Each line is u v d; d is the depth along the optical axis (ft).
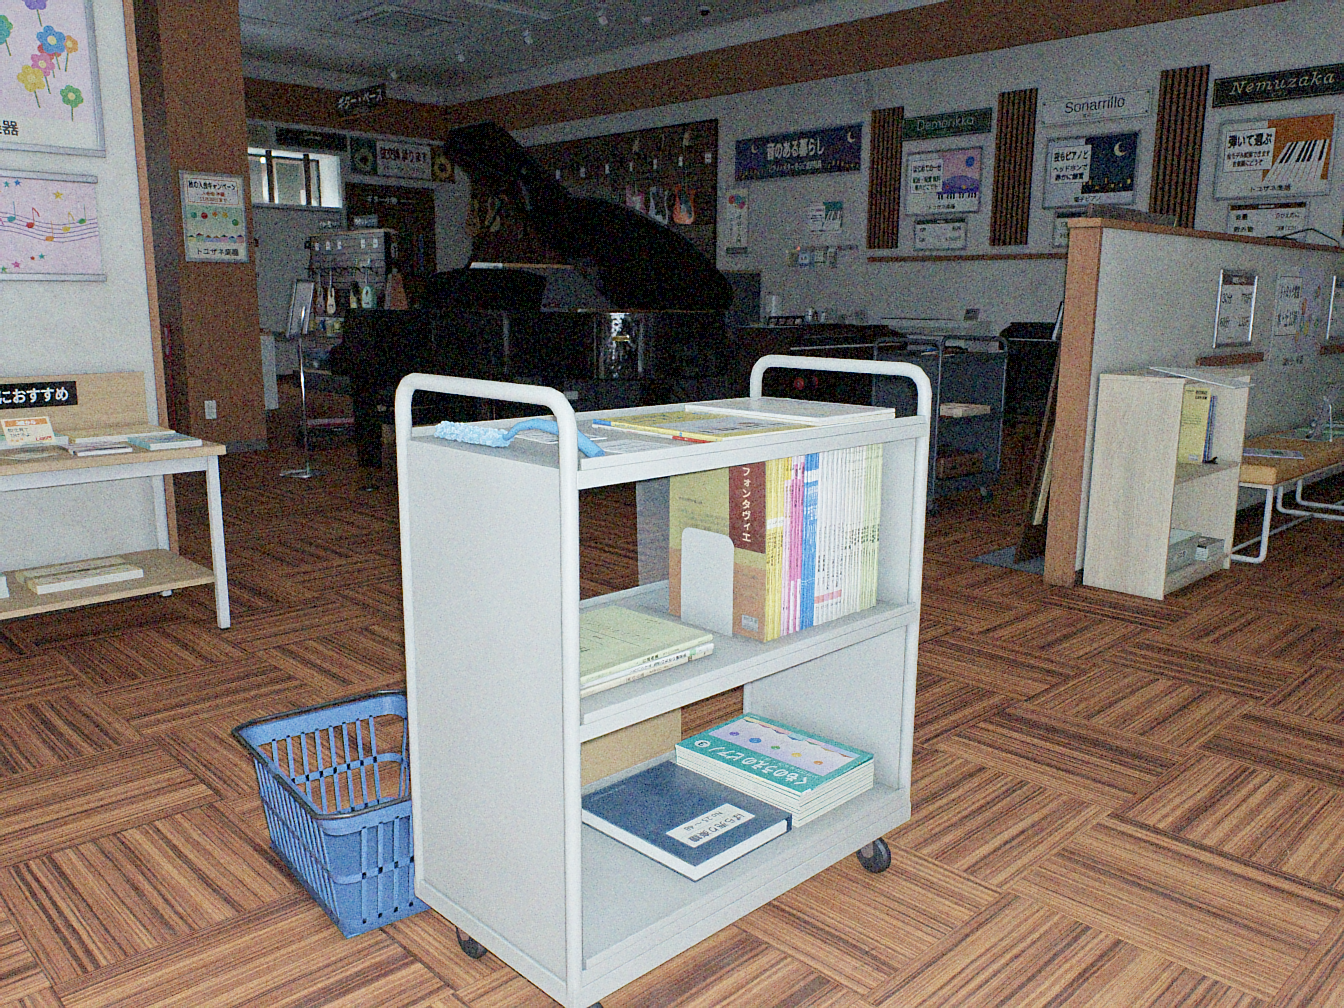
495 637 4.986
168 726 8.904
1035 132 29.239
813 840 6.021
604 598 6.503
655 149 38.606
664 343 17.221
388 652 10.767
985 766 8.275
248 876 6.640
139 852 6.912
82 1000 5.472
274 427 28.234
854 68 31.684
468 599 5.109
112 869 6.707
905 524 6.425
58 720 9.009
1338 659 10.791
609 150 41.262
